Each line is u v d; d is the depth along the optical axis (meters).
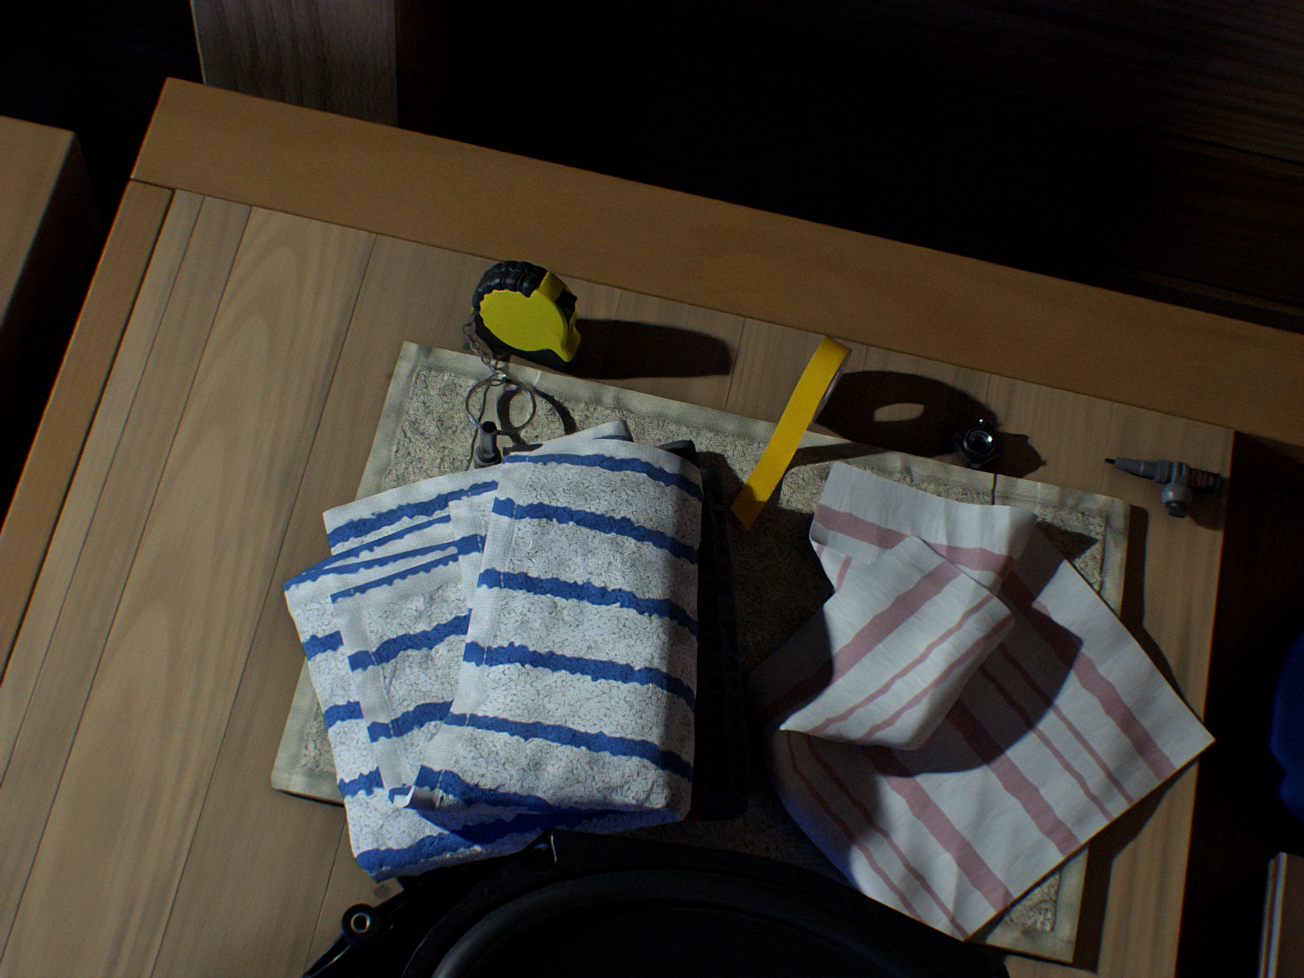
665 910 0.778
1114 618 0.918
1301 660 0.942
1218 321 0.988
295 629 0.891
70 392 0.924
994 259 1.230
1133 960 0.867
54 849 0.846
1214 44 1.026
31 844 0.846
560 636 0.847
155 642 0.883
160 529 0.903
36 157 0.968
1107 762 0.893
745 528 0.921
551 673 0.841
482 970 0.763
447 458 0.921
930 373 0.964
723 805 0.853
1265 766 0.924
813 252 0.984
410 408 0.930
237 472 0.916
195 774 0.863
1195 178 1.124
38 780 0.856
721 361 0.957
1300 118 1.061
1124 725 0.901
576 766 0.820
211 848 0.852
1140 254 1.196
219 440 0.921
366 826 0.837
